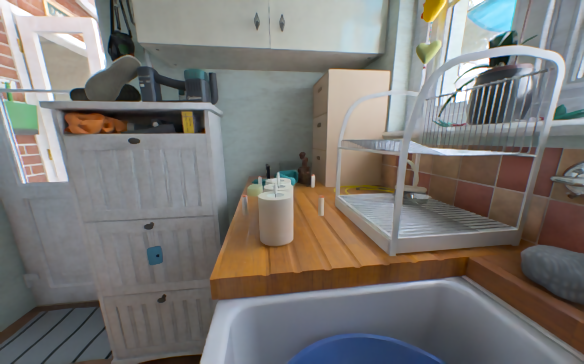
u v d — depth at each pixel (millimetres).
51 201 1361
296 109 1218
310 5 853
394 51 872
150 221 938
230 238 471
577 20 430
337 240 463
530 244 433
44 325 1331
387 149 539
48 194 1335
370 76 880
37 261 1419
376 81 887
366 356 360
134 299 1013
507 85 457
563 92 454
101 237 930
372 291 370
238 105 1174
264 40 861
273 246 434
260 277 345
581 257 295
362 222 500
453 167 612
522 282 320
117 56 985
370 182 989
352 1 869
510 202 472
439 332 402
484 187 527
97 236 923
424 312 394
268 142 1240
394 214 376
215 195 949
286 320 359
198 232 982
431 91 812
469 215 499
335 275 363
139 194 914
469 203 567
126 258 966
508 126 451
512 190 472
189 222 962
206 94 864
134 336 1064
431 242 400
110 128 890
